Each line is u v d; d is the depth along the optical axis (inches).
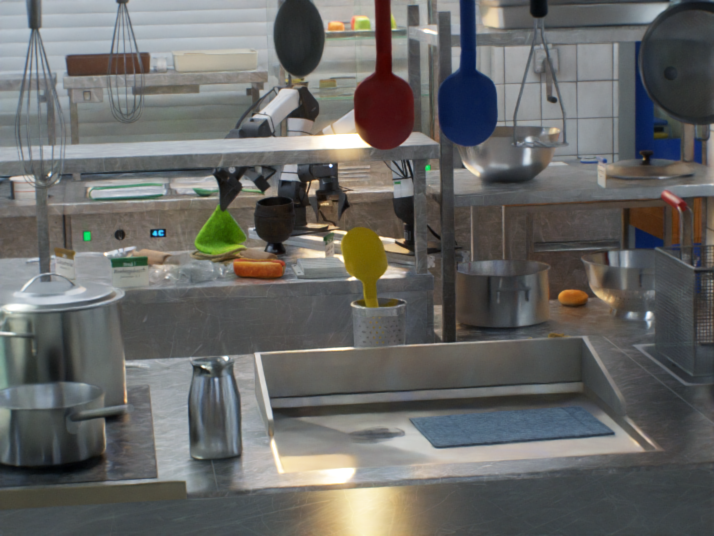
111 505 45.69
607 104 319.89
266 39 314.59
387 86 126.48
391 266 220.61
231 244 232.72
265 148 205.53
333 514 44.54
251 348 212.70
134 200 282.47
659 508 44.39
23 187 286.06
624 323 225.42
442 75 211.36
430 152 205.82
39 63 310.59
